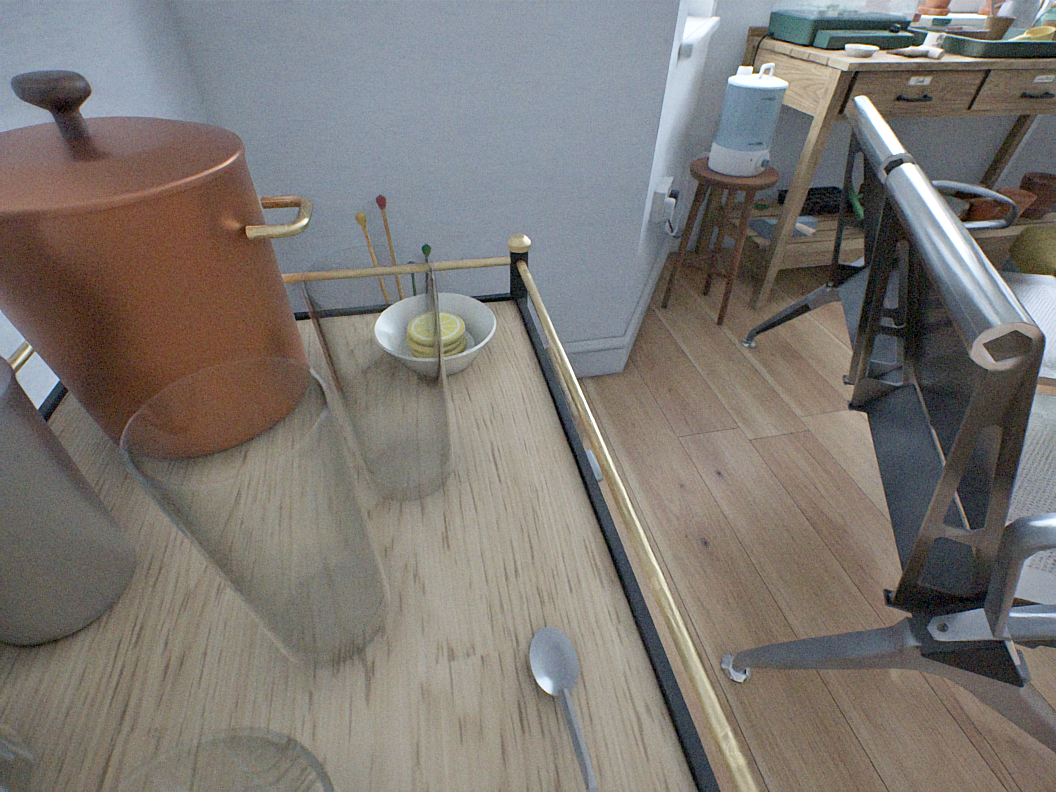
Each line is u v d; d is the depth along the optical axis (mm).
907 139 2235
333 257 1212
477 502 333
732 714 919
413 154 1102
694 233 2290
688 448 1409
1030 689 752
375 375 427
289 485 339
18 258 244
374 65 982
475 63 1016
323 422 384
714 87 1910
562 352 381
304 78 971
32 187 235
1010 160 2433
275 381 362
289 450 362
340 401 402
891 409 1056
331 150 1061
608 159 1203
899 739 896
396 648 262
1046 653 1014
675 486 1308
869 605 1080
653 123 1171
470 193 1184
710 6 1619
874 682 965
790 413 1528
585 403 339
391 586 288
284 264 1197
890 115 1558
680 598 1081
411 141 1084
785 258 1846
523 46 1015
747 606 1072
